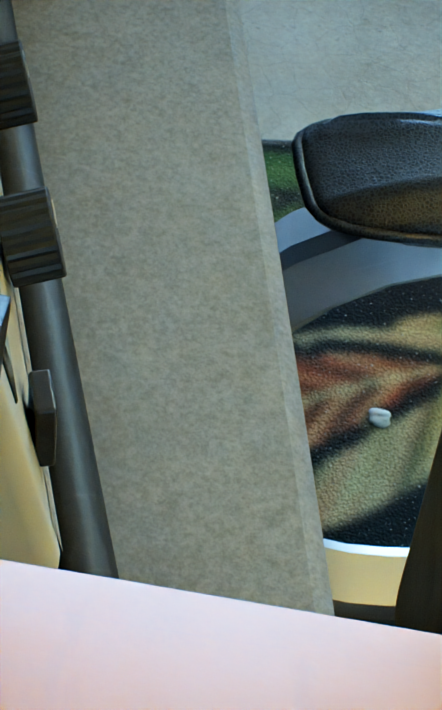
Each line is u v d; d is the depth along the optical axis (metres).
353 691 0.106
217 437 0.520
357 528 1.435
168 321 0.546
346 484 1.462
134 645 0.106
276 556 0.495
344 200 0.678
